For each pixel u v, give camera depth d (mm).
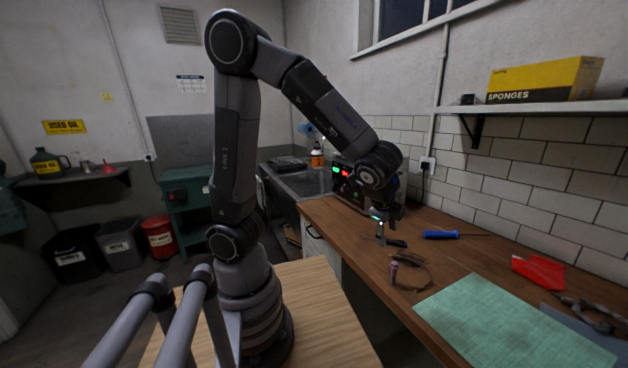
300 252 1892
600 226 611
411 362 1119
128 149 2099
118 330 151
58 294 1811
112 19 1807
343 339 576
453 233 830
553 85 526
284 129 2727
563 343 459
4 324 1427
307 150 2434
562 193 664
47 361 1307
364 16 1337
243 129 351
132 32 1881
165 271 2027
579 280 620
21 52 1648
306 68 301
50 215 1985
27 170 1840
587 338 468
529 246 763
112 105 1958
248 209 438
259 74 312
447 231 889
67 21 1704
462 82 870
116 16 1812
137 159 2152
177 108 2177
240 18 284
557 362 427
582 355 436
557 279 622
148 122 2104
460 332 490
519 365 422
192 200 1983
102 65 1858
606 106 445
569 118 624
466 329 496
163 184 1838
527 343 462
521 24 685
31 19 1624
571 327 492
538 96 555
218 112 346
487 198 857
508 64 731
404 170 1045
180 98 2165
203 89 2227
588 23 569
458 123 905
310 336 588
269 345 501
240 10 2176
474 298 574
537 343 461
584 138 606
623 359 428
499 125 777
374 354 538
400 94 1155
